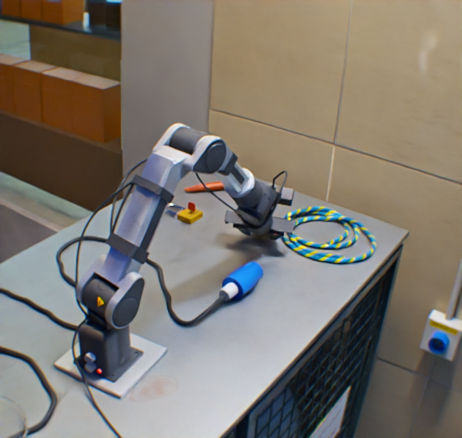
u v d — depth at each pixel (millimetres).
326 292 1310
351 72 1548
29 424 953
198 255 1409
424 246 1620
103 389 1028
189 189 1658
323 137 1669
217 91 1806
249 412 1048
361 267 1398
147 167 1014
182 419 988
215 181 1734
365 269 1392
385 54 1476
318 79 1609
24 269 1324
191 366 1098
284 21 1595
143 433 957
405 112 1507
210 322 1207
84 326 1025
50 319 1185
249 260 1402
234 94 1777
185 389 1048
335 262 1401
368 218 1597
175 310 1234
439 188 1533
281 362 1118
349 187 1684
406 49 1440
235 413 1006
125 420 978
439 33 1378
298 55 1613
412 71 1454
